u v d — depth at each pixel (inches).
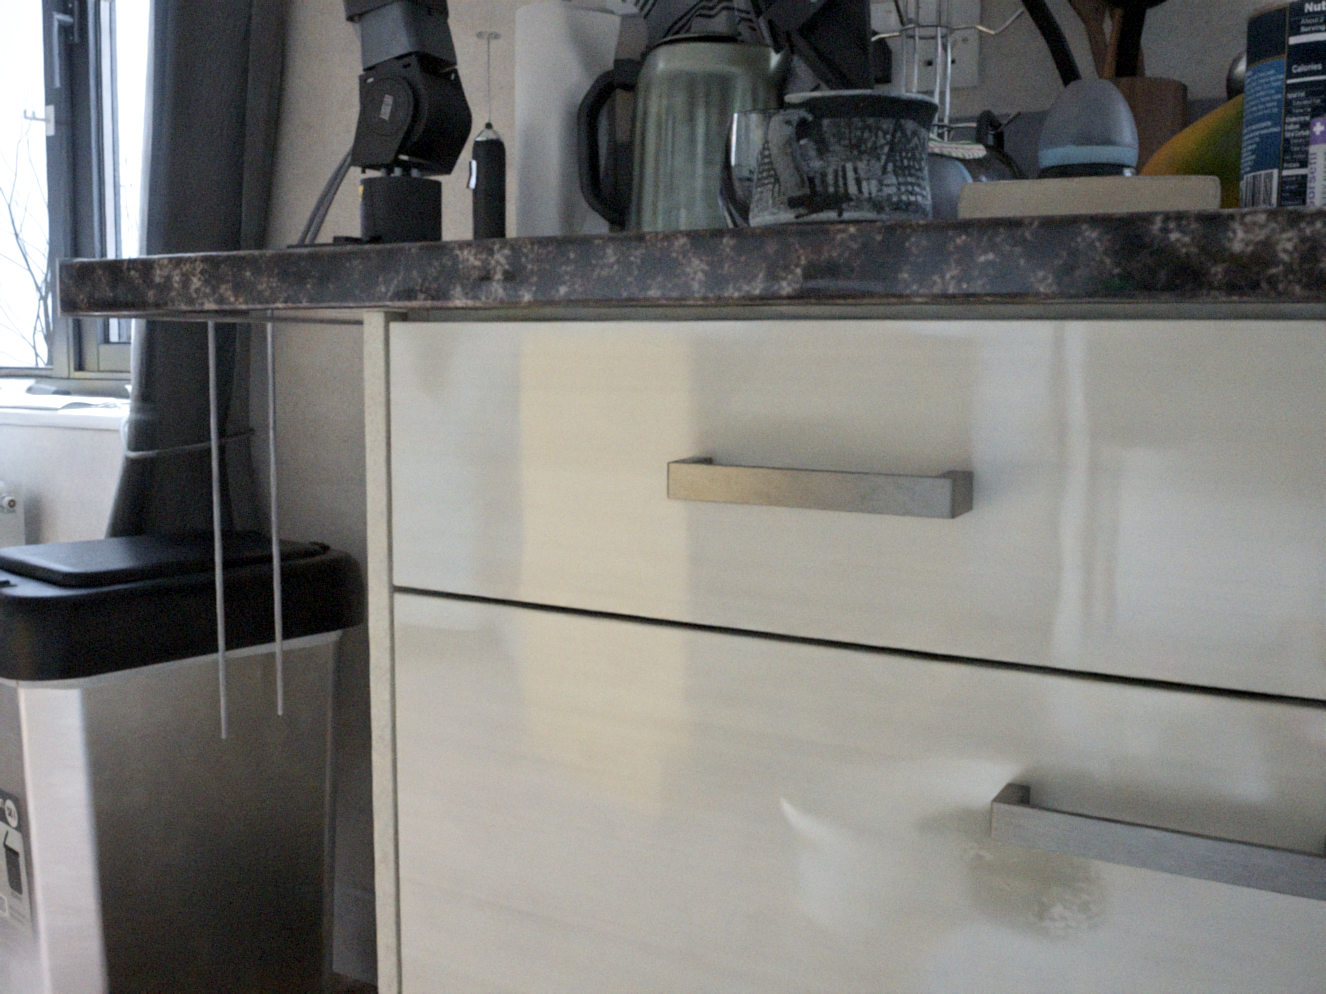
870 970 27.64
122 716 49.36
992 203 28.18
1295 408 22.47
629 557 29.64
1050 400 24.59
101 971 49.90
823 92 27.66
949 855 26.50
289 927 56.44
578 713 30.79
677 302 27.63
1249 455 22.93
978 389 25.26
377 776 34.25
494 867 32.56
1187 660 23.80
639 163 47.75
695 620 28.94
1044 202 27.59
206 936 53.26
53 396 81.66
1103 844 23.64
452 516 32.10
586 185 50.14
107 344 86.77
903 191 28.27
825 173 28.01
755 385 27.64
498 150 50.34
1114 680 24.76
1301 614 22.75
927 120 28.79
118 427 72.82
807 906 28.25
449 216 60.62
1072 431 24.44
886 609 26.66
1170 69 44.49
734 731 28.73
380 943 34.83
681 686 29.29
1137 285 22.87
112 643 48.02
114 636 48.05
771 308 28.13
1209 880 23.97
